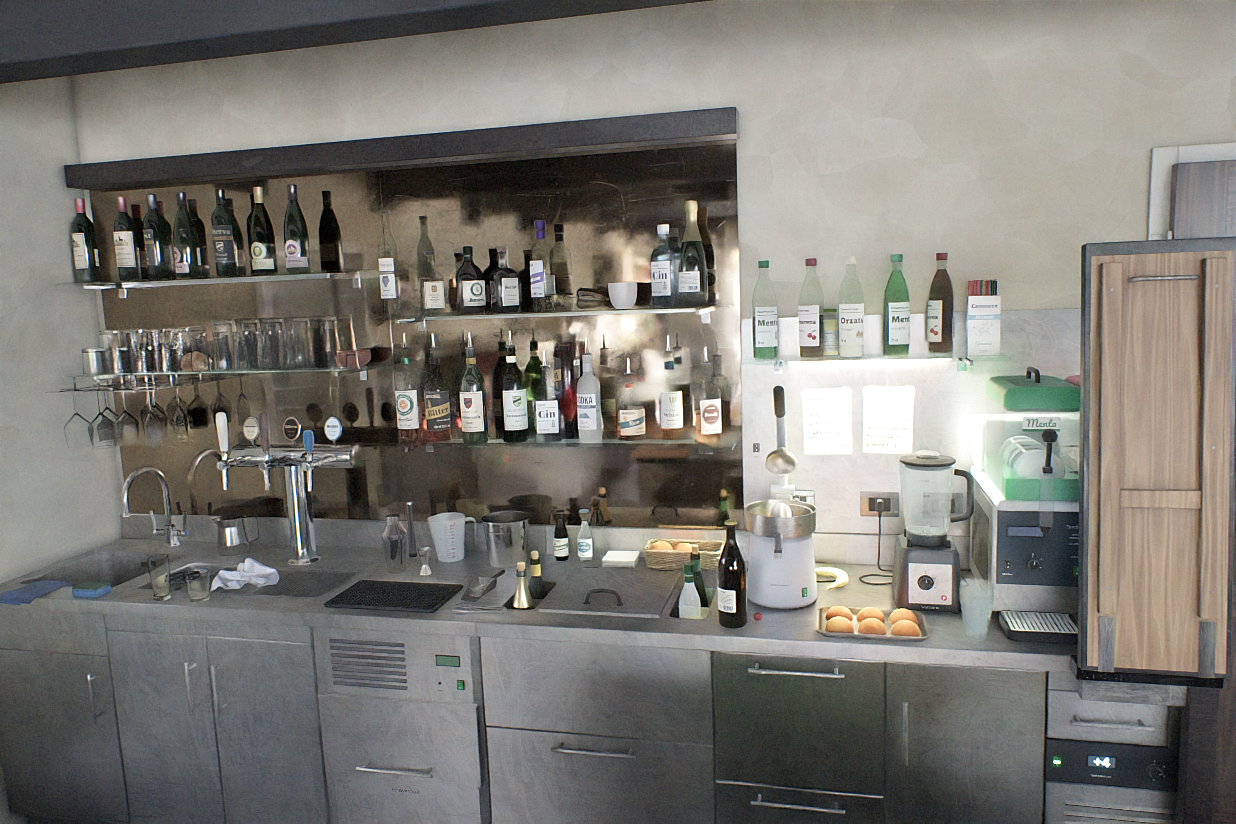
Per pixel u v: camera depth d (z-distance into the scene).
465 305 2.844
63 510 3.223
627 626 2.381
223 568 3.060
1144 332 1.916
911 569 2.381
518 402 2.863
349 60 2.996
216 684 2.670
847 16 2.608
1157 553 1.935
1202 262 1.882
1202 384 1.886
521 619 2.463
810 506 2.536
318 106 3.047
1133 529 1.943
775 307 2.637
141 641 2.761
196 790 2.795
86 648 2.817
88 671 2.829
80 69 2.195
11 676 2.909
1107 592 1.947
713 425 2.713
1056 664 2.098
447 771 2.547
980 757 2.193
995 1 2.510
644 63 2.766
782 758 2.316
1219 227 2.413
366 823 2.666
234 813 2.772
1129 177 2.494
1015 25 2.507
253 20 1.944
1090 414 1.951
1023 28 2.504
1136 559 1.945
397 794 2.624
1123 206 2.508
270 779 2.720
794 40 2.652
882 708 2.234
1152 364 1.916
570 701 2.438
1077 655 2.016
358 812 2.667
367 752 2.602
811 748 2.293
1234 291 1.873
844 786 2.287
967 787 2.211
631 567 2.877
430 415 2.923
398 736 2.569
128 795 2.864
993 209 2.589
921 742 2.222
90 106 3.261
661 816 2.423
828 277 2.727
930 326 2.580
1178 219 2.433
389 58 2.961
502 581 2.793
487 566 2.952
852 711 2.253
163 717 2.784
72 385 3.265
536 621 2.443
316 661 2.624
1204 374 1.878
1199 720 1.989
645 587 2.649
